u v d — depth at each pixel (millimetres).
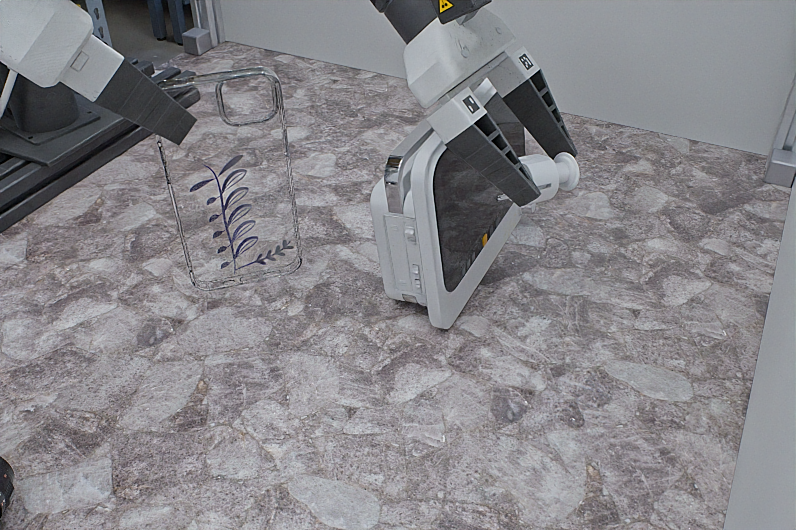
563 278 704
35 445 559
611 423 573
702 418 576
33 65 382
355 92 1001
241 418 578
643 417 577
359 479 535
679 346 635
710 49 836
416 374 612
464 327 654
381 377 610
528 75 601
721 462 545
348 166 858
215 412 583
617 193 813
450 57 537
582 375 611
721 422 573
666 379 607
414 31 561
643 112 908
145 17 3444
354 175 843
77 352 633
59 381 608
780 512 324
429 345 638
